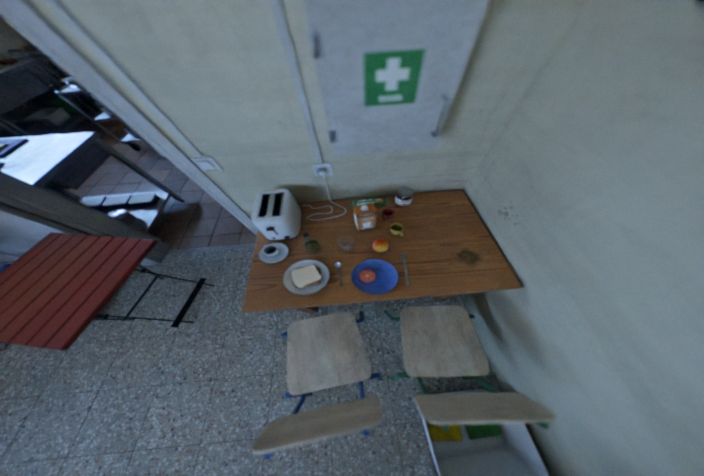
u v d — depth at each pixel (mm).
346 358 993
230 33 552
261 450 587
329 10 430
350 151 767
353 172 1066
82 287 975
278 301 887
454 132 896
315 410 755
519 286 891
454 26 470
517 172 856
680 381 482
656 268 494
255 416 1203
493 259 970
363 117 650
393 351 1373
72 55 558
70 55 558
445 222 1107
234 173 1005
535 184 782
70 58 563
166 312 1573
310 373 962
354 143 736
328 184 1135
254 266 989
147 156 2824
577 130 618
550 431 877
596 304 634
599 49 541
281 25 542
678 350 478
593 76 562
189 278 1732
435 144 770
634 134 499
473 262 964
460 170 1120
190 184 2446
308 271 932
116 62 587
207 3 501
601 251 601
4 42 3027
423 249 1014
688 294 451
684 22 408
